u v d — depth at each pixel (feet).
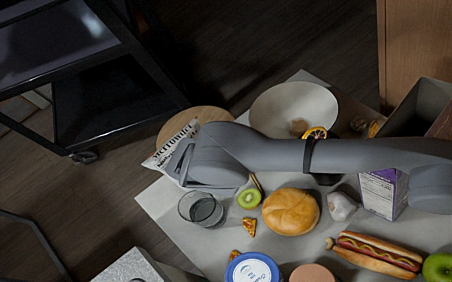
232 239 2.952
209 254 2.945
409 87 2.806
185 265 5.487
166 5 8.304
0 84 5.003
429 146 1.319
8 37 5.459
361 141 1.335
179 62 6.539
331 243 2.711
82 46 4.905
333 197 2.720
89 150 6.572
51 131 7.457
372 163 1.306
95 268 5.842
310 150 1.364
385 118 3.078
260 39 7.114
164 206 3.244
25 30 5.423
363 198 2.555
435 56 2.330
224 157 1.449
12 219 6.710
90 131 6.313
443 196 1.295
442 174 1.326
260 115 3.166
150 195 3.331
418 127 2.646
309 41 6.783
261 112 3.177
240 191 3.121
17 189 7.001
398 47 2.523
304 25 6.988
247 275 2.437
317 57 6.574
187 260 5.513
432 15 2.081
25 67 5.026
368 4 6.818
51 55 4.993
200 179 1.531
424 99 2.323
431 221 2.631
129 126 6.121
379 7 2.347
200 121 4.764
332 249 2.721
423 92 2.267
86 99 6.687
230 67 6.991
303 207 2.750
